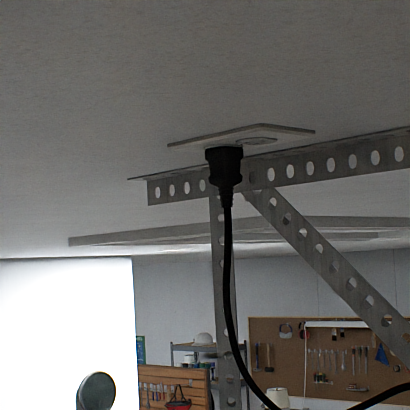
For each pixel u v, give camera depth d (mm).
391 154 717
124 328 4559
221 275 874
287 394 8429
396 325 717
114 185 1008
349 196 1359
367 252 8005
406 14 364
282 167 808
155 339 10306
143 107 543
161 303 10230
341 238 2925
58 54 402
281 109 575
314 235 786
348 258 8170
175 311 10038
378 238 3256
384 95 543
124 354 4541
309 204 1493
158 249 3868
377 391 7857
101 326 4447
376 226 2023
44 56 404
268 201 830
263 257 9000
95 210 1378
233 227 1810
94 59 415
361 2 344
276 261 8862
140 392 7622
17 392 4035
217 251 879
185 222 1845
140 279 10536
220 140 666
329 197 1359
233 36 387
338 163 759
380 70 470
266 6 344
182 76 462
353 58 440
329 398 8278
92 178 924
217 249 879
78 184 976
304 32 386
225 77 470
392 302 7784
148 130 632
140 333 10523
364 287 743
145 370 7572
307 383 8490
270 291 8919
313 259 787
